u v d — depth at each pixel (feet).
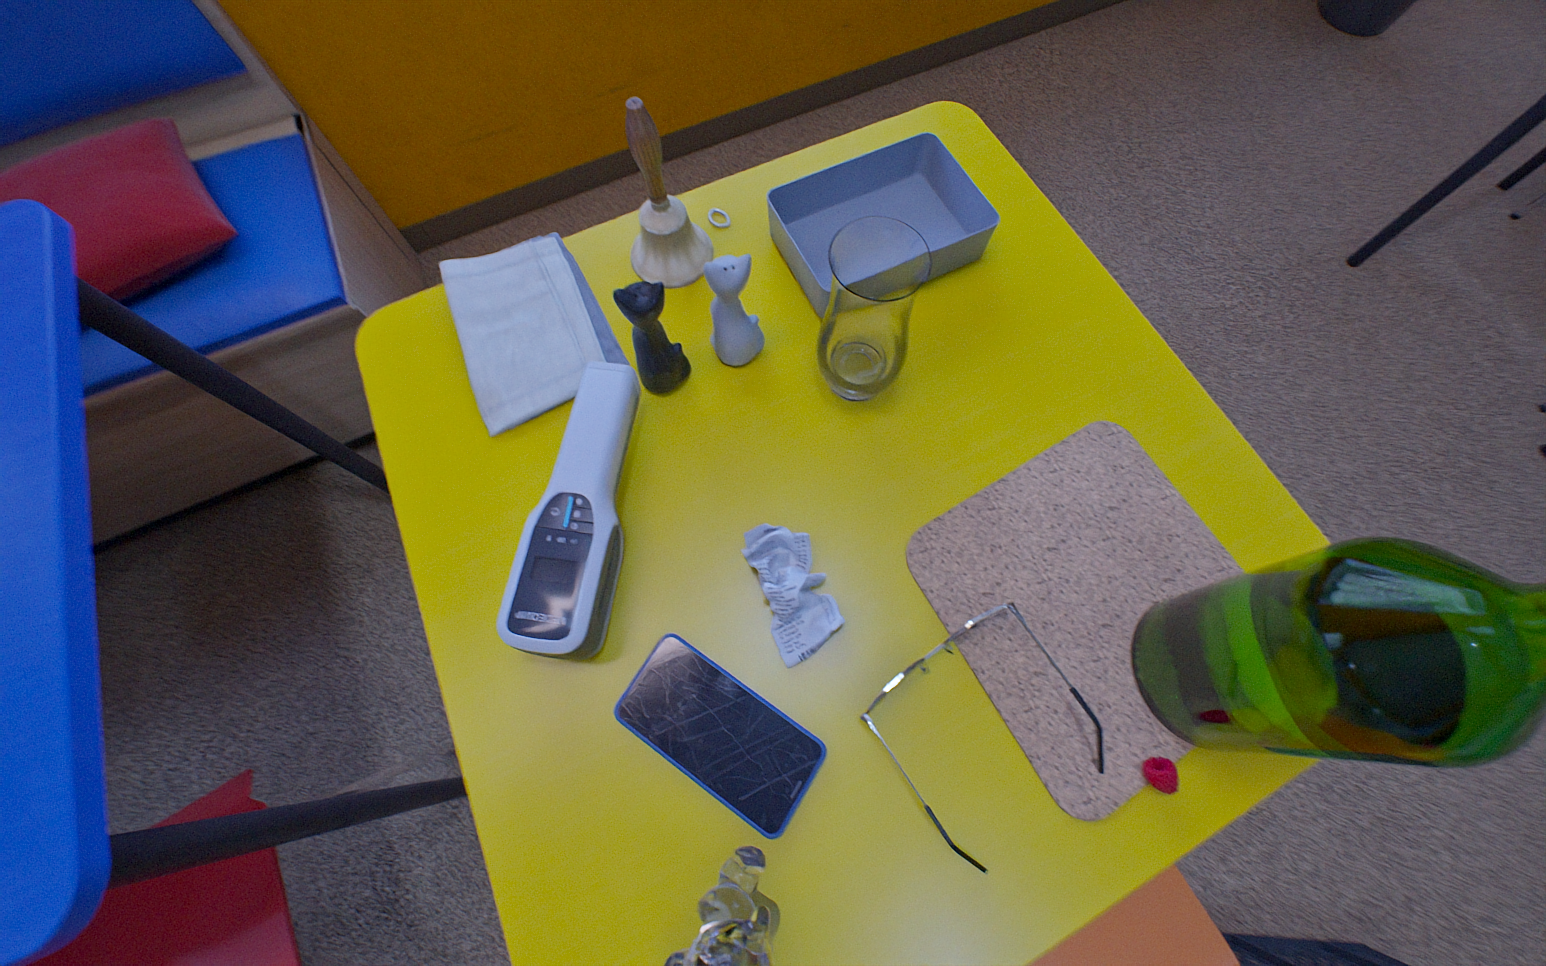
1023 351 1.821
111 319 2.227
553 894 1.295
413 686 3.723
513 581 1.362
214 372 2.618
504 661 1.472
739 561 1.573
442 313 1.843
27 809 1.339
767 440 1.700
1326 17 6.205
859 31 5.166
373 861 3.378
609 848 1.329
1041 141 5.534
